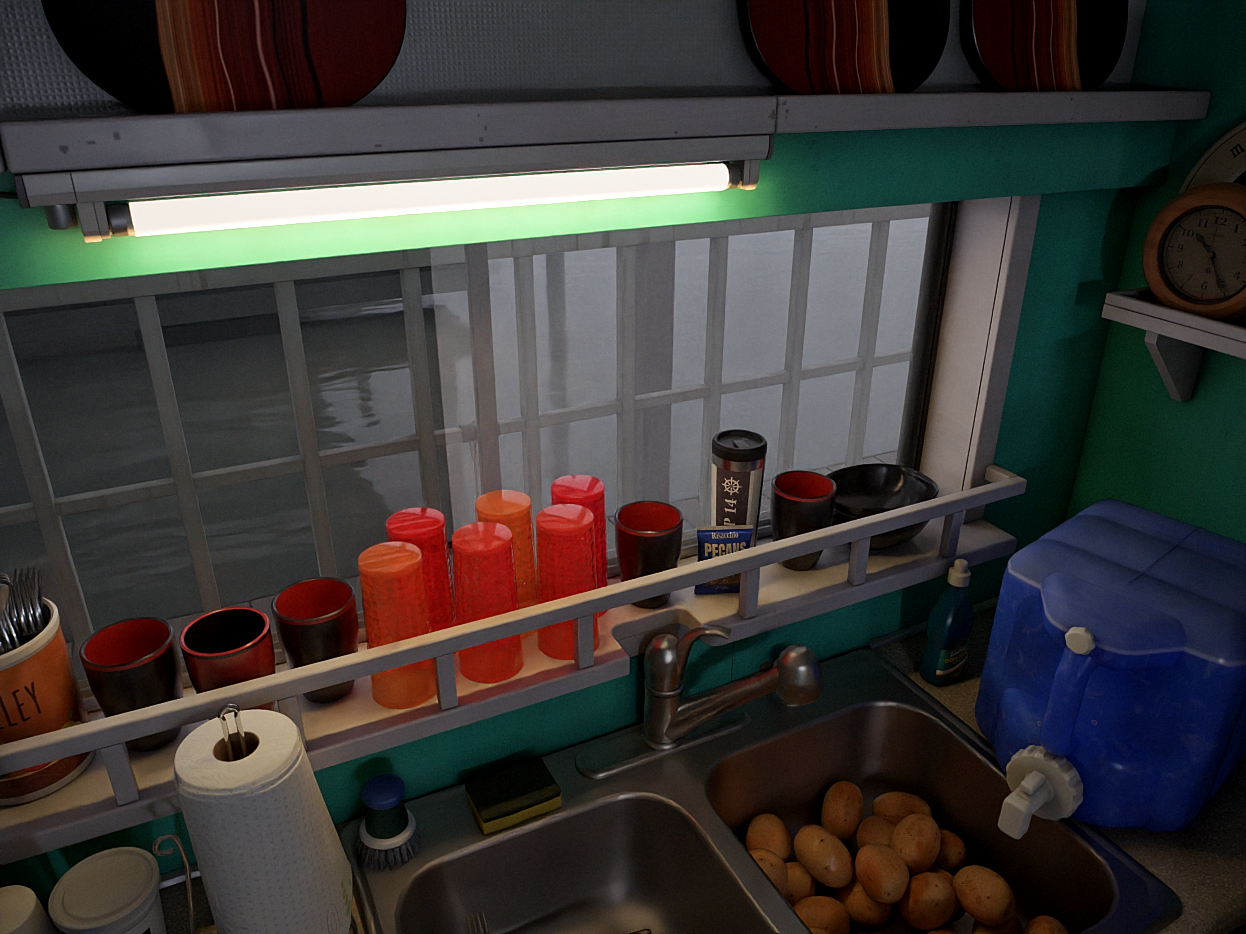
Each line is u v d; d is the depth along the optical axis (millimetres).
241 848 822
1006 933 1110
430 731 1033
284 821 839
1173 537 1178
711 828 1120
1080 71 1229
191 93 777
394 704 1044
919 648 1461
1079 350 1432
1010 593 1154
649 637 1228
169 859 1040
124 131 687
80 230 736
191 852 1050
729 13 1012
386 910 1010
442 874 1081
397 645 984
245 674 944
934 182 1119
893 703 1337
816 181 1041
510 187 848
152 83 762
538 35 929
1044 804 1101
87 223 704
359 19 825
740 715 1296
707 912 1121
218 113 713
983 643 1473
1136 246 1376
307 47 814
